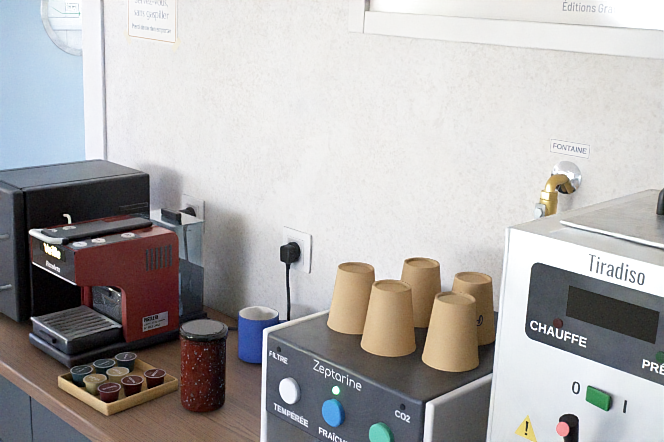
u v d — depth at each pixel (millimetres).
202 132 2020
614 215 1031
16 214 1825
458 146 1508
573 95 1339
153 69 2122
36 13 3241
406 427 1141
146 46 2129
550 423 980
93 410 1548
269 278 1925
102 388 1555
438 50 1508
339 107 1696
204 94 1993
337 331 1334
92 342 1722
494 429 1037
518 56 1397
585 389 941
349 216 1721
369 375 1187
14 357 1748
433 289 1362
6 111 3238
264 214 1905
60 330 1728
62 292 1938
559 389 965
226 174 1979
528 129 1404
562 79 1348
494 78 1435
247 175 1927
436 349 1216
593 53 1278
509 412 1018
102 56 2262
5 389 1758
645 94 1258
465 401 1158
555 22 1328
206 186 2040
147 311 1783
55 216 1888
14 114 3262
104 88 2285
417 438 1131
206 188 2041
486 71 1444
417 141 1570
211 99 1978
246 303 1997
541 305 965
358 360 1233
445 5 1467
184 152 2082
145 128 2184
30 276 1878
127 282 1734
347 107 1681
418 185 1584
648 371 886
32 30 3244
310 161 1777
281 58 1793
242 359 1769
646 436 898
